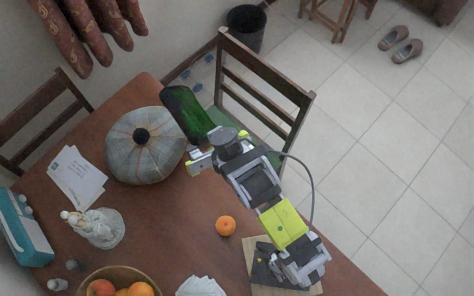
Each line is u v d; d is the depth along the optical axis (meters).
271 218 0.641
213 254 1.047
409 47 2.218
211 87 2.119
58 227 1.074
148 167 1.026
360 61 2.186
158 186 1.123
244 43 2.033
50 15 0.986
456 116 2.046
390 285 1.701
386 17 2.328
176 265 1.035
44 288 1.004
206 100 2.088
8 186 1.477
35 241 0.953
